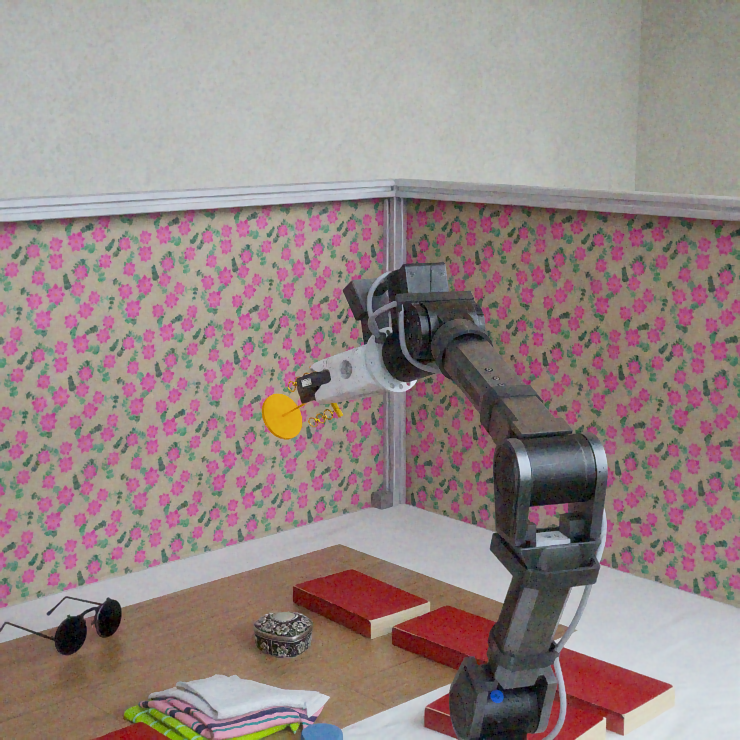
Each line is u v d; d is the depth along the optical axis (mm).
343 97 2391
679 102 2881
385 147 2477
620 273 1979
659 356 1947
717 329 1868
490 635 1232
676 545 1970
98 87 2059
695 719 1556
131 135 2111
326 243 2224
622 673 1620
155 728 1514
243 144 2259
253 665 1706
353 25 2382
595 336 2030
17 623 1848
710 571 1931
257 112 2269
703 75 2828
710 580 1933
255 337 2150
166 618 1863
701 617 1866
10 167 1981
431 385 2312
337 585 1917
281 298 2175
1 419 1863
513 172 2722
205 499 2128
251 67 2247
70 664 1710
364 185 2223
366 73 2419
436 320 1343
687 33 2843
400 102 2485
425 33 2502
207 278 2069
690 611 1888
